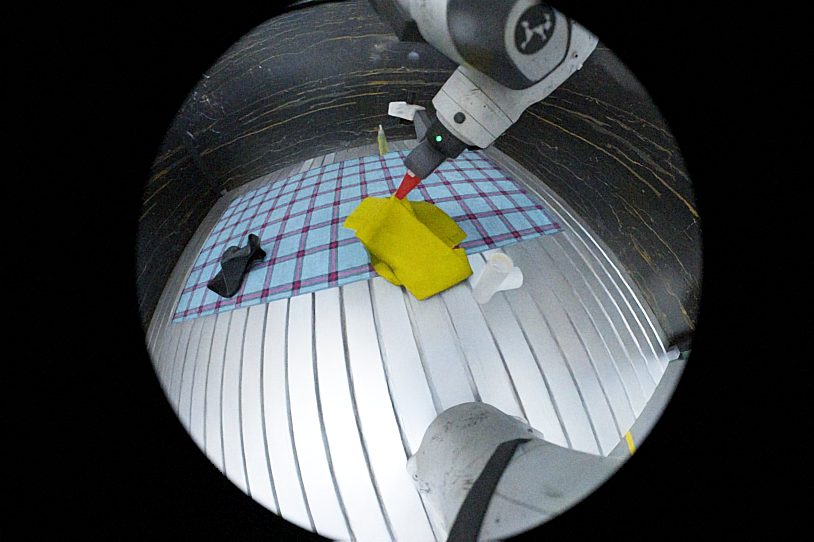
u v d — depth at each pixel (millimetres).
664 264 221
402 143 797
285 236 411
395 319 291
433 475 103
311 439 168
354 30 356
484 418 153
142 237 209
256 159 622
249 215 488
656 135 160
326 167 657
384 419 198
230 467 102
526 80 77
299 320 282
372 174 587
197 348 214
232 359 220
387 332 277
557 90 363
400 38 74
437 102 146
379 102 643
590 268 353
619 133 251
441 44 66
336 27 325
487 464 69
